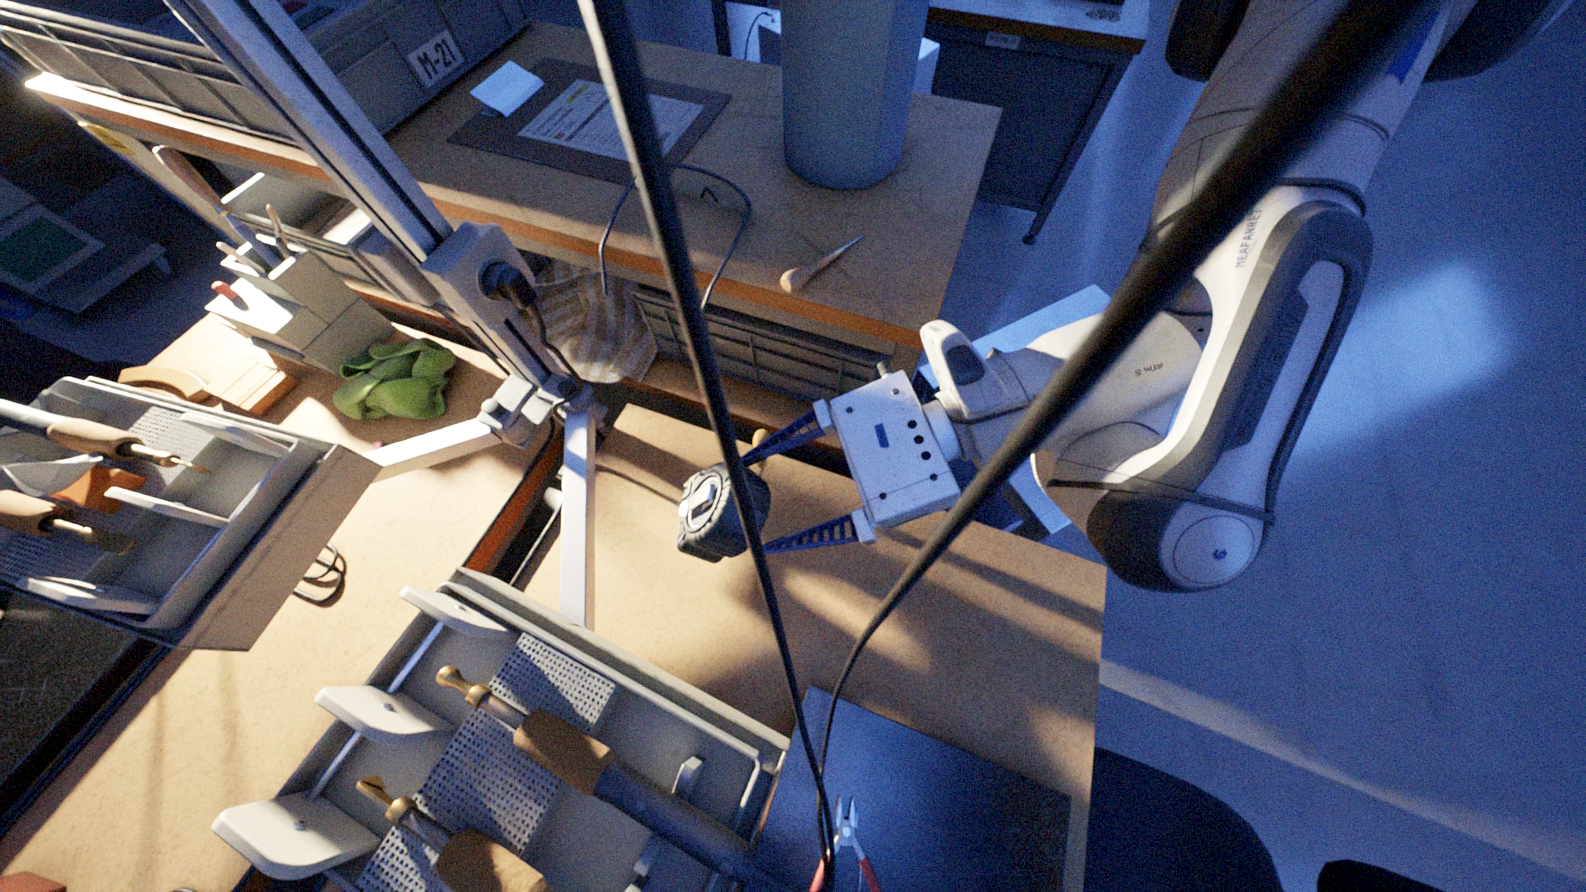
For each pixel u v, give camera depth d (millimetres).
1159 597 1390
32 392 1116
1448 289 1932
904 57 478
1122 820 804
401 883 369
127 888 538
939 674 630
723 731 413
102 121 744
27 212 1650
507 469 775
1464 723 1237
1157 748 1219
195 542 497
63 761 591
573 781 355
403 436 806
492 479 767
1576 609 1363
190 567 470
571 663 440
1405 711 1251
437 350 813
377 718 364
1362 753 1209
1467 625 1346
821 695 594
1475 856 1114
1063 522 811
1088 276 1987
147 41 564
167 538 499
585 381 975
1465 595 1383
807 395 818
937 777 554
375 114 629
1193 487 293
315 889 531
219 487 526
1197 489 294
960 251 2064
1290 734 1230
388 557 710
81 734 604
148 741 604
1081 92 1583
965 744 593
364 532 728
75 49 638
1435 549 1446
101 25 563
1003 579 686
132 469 510
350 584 692
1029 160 1815
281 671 640
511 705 391
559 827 384
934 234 548
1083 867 538
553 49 756
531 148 629
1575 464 1571
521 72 691
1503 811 1152
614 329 898
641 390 879
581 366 868
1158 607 1377
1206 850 785
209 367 878
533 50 755
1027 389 358
